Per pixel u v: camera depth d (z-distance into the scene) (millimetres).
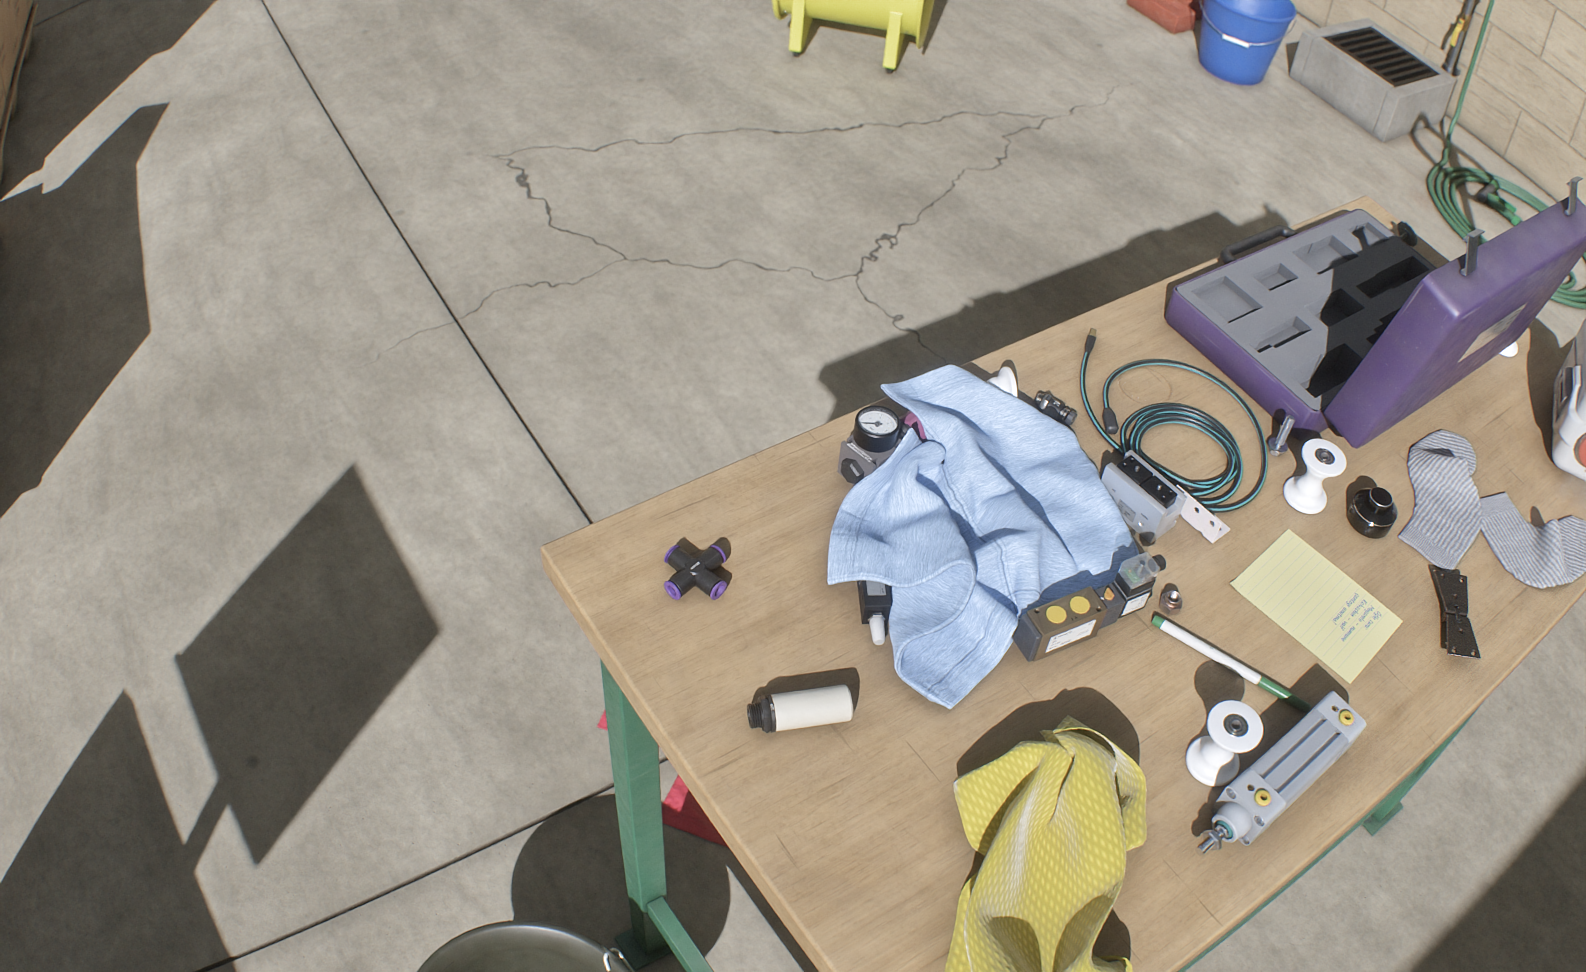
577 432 2399
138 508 2172
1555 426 1276
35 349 2436
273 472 2266
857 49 3469
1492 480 1262
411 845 1798
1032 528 1097
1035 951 874
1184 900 919
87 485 2194
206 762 1840
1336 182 3260
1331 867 1883
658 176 2976
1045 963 867
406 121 3084
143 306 2552
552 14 3507
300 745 1888
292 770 1856
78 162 2934
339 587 2106
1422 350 1085
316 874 1740
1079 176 3126
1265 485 1227
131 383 2390
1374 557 1173
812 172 3032
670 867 1823
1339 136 3441
